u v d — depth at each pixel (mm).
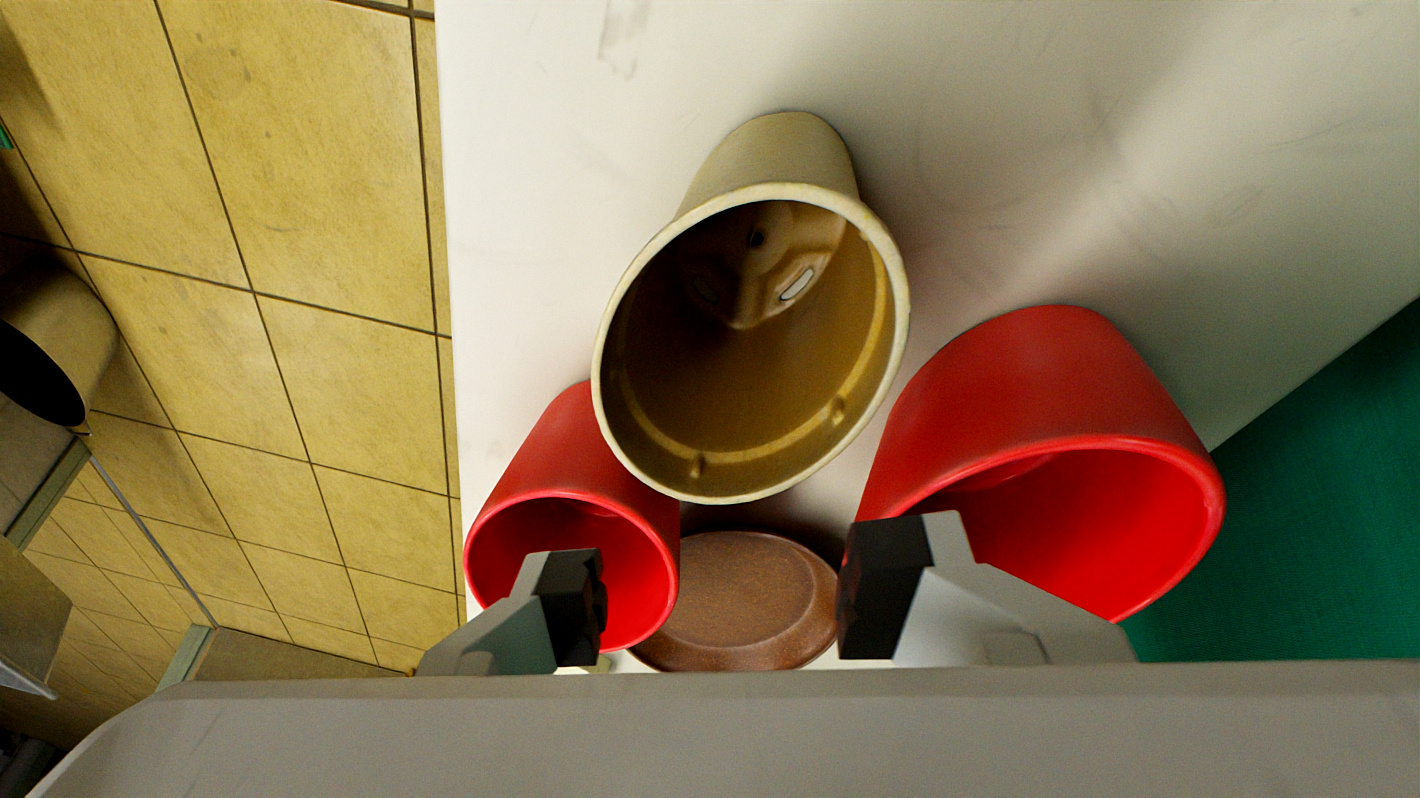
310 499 1750
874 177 189
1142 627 258
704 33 171
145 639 3024
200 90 941
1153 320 204
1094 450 228
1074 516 232
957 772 52
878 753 55
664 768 61
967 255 201
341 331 1249
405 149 943
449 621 2160
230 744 84
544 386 281
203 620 2659
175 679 2599
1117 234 187
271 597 2324
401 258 1090
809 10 163
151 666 3359
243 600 2401
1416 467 190
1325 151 163
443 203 996
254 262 1164
